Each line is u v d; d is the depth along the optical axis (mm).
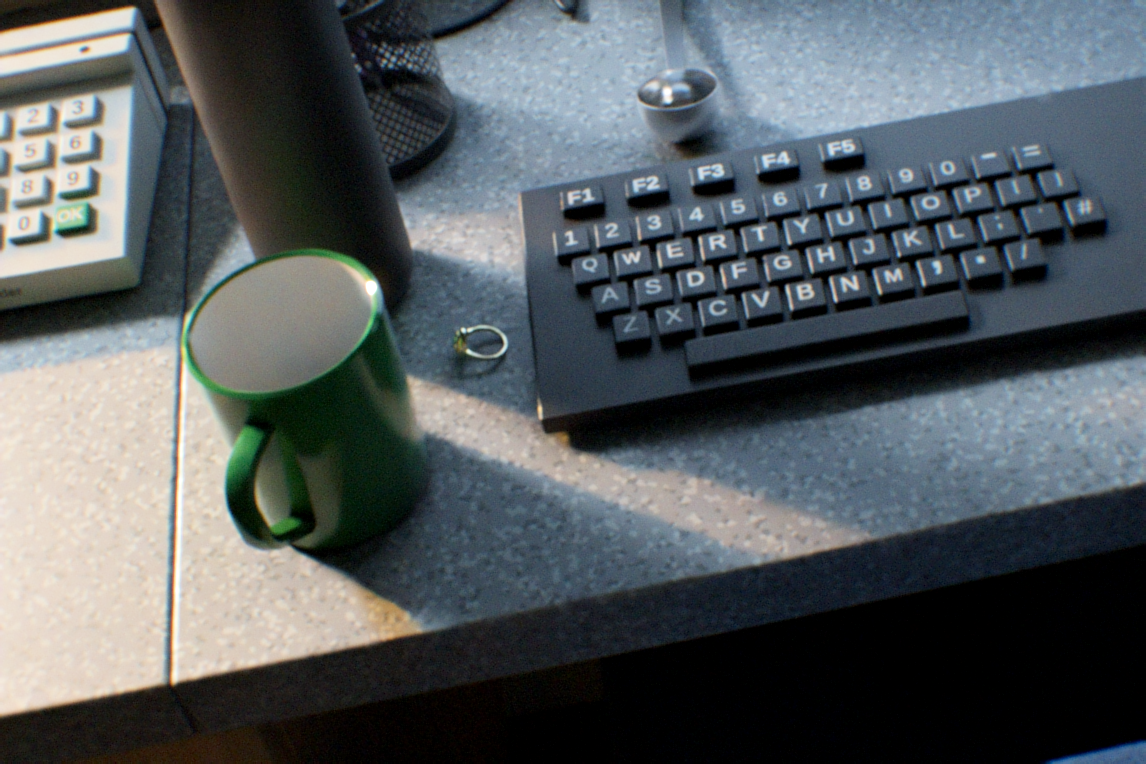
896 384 833
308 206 853
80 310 958
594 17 1047
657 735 1261
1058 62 958
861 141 904
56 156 981
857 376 835
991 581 1296
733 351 836
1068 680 1227
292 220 858
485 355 888
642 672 1301
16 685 804
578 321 869
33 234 954
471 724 1507
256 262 809
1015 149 883
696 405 839
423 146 981
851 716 1236
